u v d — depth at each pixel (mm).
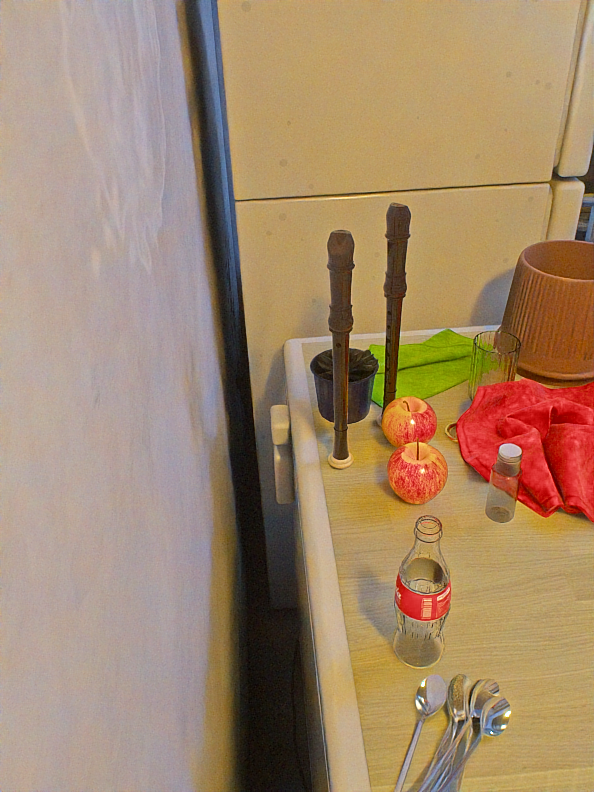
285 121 1082
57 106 346
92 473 364
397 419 911
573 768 589
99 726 343
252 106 1066
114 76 500
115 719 375
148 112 656
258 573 1881
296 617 1757
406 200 1166
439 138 1112
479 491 878
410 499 842
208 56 1777
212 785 786
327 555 800
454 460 930
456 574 768
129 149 540
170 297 720
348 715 638
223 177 2152
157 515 551
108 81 477
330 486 897
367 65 1044
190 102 1133
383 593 751
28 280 285
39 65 321
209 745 784
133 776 408
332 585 764
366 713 637
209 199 1431
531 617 718
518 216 1195
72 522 322
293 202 1155
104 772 347
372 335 1222
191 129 1116
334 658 688
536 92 1083
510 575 764
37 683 263
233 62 1030
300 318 1278
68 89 370
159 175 701
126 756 394
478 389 961
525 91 1081
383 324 1297
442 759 576
